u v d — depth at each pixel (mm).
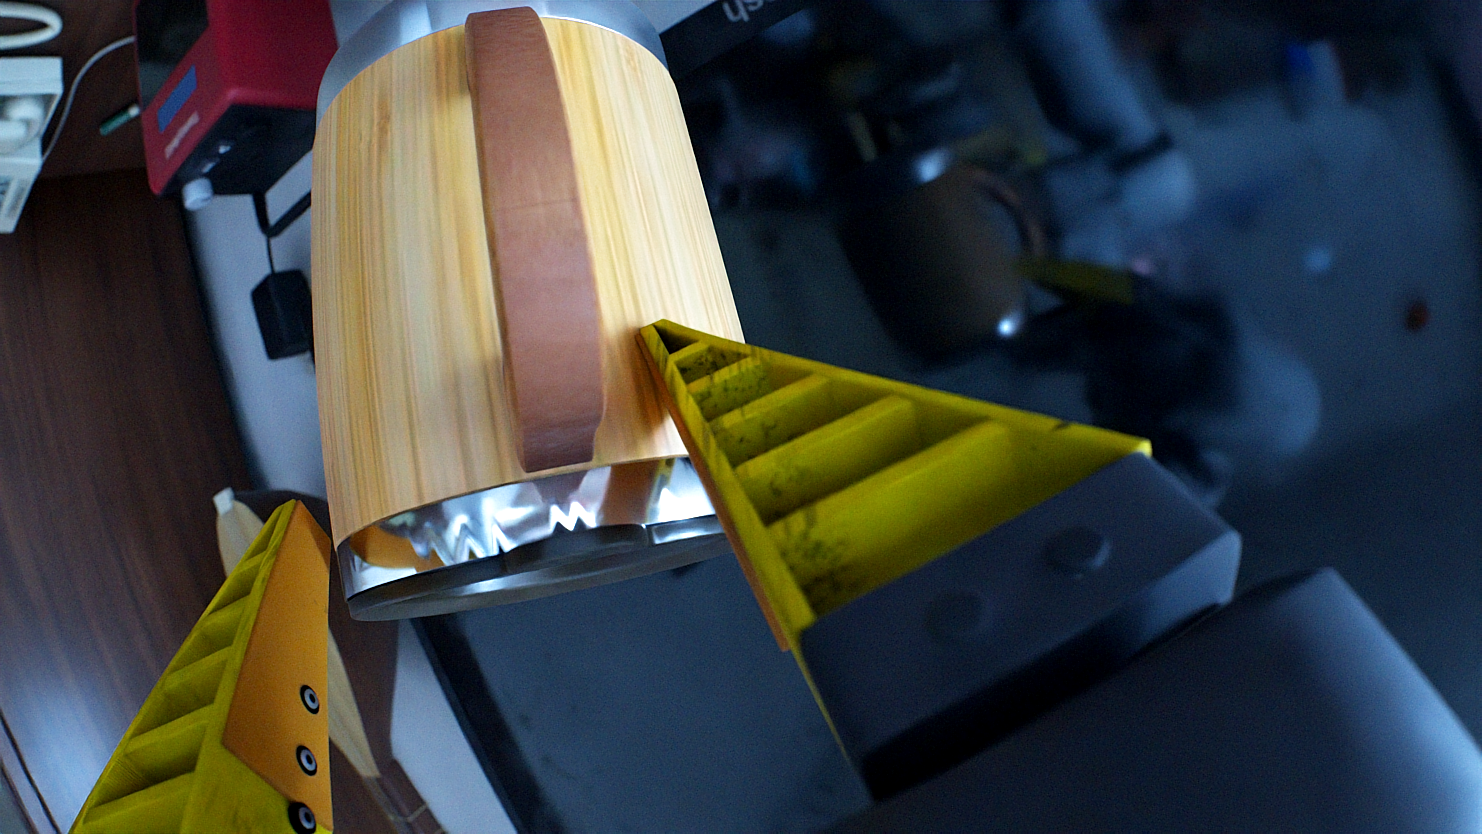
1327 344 230
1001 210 272
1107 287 261
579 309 82
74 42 367
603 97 134
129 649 519
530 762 446
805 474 81
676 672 379
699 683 375
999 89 261
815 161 296
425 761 687
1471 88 180
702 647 369
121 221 598
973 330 286
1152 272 253
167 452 606
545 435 96
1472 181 189
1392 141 202
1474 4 169
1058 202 262
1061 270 267
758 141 304
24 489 466
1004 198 270
